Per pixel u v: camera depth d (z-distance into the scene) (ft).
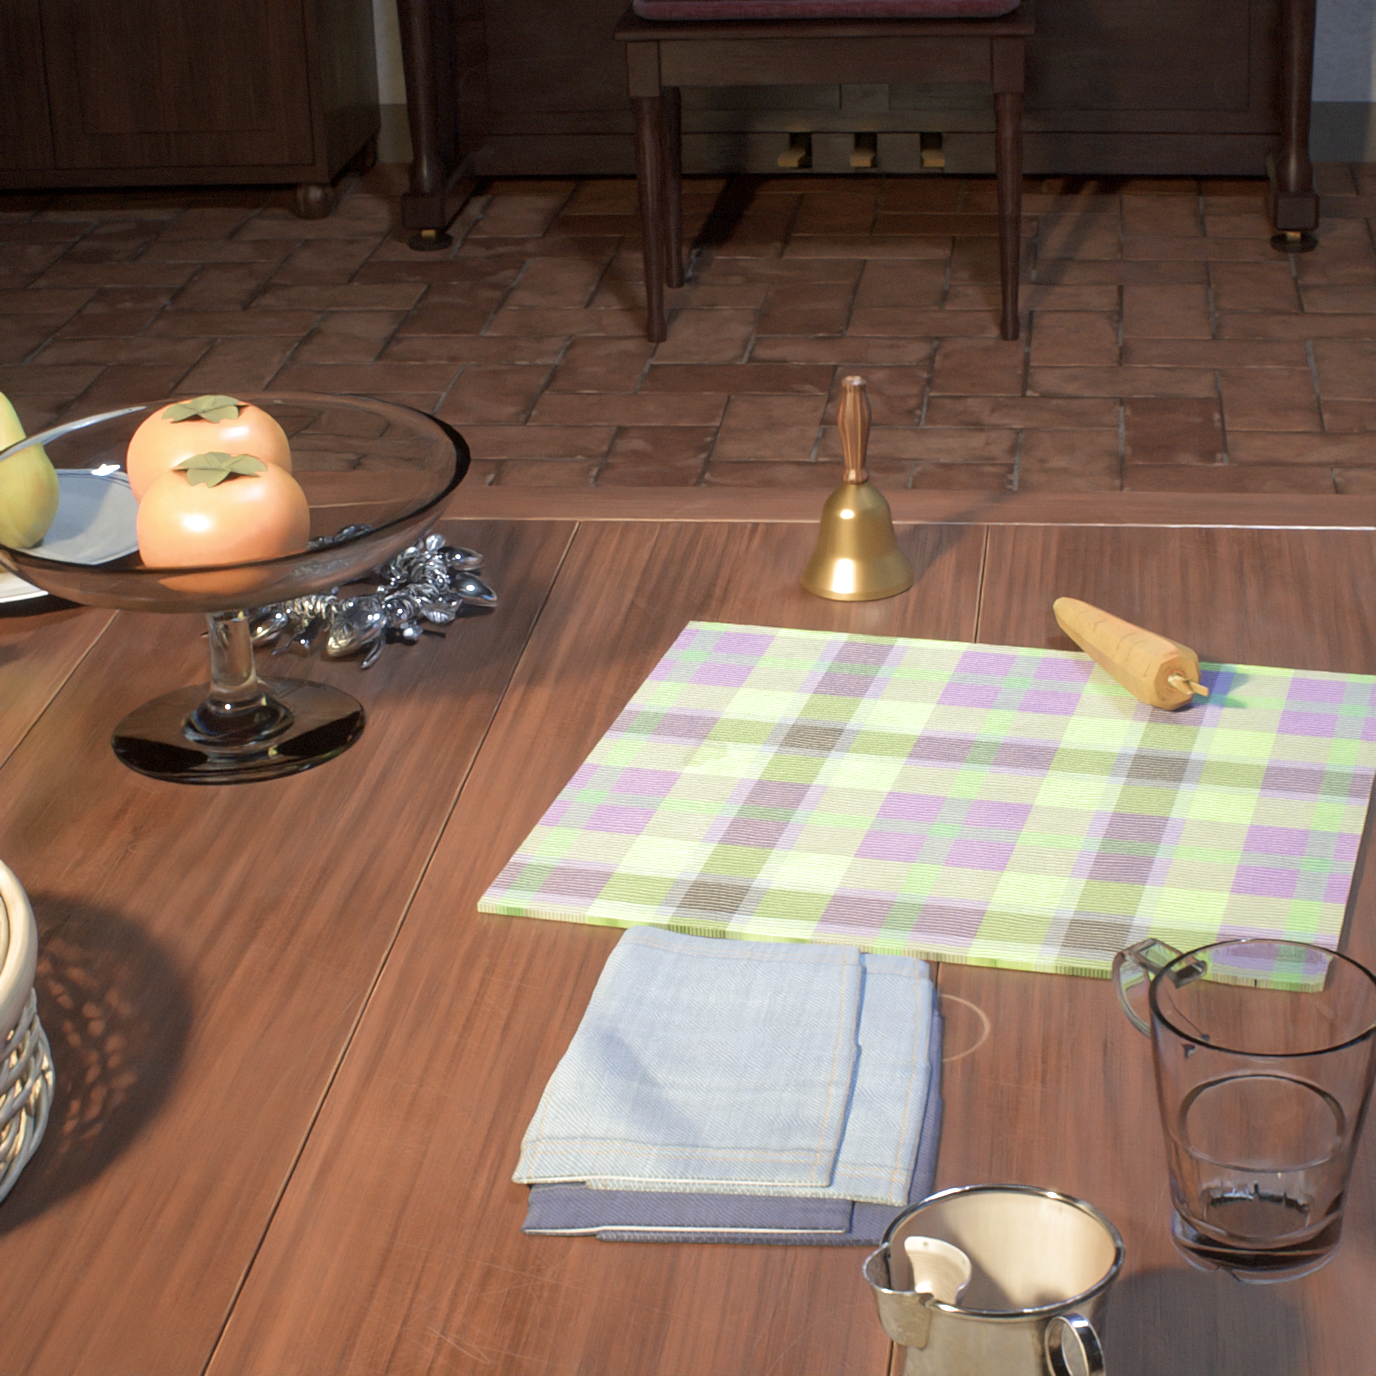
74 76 17.156
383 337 15.270
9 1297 3.441
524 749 4.750
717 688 4.901
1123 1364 3.258
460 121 17.262
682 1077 3.773
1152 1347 3.284
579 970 4.106
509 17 16.966
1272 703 4.768
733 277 15.990
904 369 14.491
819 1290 3.411
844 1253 3.476
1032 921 4.153
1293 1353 3.260
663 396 14.253
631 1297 3.412
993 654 4.983
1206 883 4.232
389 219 17.330
